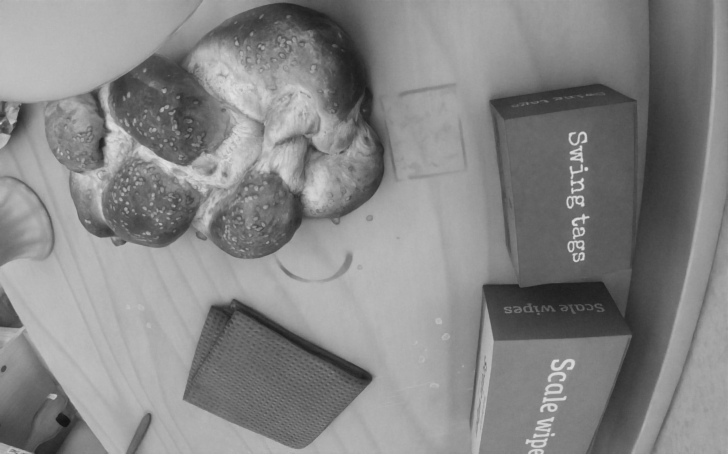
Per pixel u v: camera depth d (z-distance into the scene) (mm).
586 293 290
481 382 307
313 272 322
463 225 293
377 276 318
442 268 309
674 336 234
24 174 312
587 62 237
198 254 326
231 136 227
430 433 391
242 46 206
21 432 977
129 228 238
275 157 230
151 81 203
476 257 303
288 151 231
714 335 215
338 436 406
